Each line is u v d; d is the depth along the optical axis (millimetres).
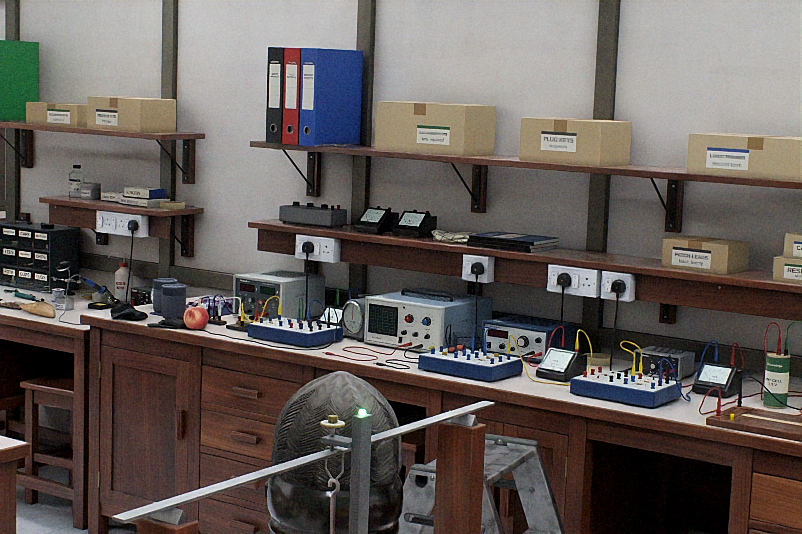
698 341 4695
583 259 4632
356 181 5406
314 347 4844
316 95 5128
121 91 6108
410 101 5170
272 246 5403
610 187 4832
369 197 5409
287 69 5190
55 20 6301
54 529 5519
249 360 4897
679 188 4662
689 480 4679
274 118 5245
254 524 4944
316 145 5157
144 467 5240
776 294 4295
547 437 4248
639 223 4783
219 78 5786
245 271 5797
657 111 4711
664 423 3996
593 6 4810
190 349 5043
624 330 4845
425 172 5255
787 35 4442
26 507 5777
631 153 4777
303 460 2379
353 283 5456
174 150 5953
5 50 6177
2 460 3634
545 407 4210
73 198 6056
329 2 5437
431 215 5256
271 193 5683
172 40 5879
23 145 6445
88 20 6184
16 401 5902
